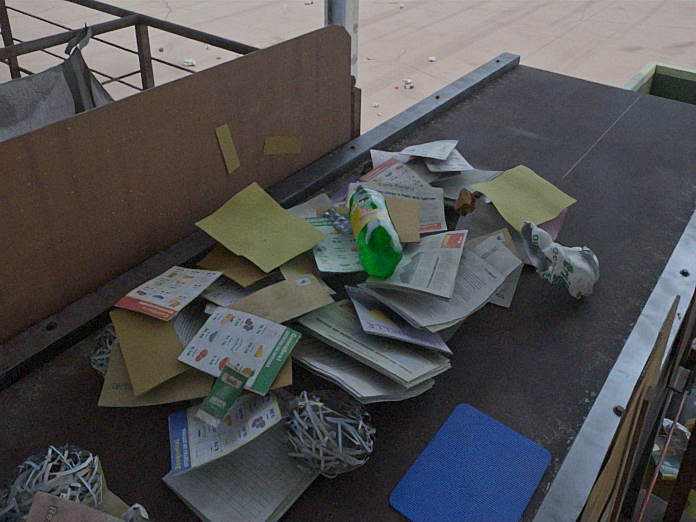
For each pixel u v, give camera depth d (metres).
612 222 1.941
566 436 1.265
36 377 1.385
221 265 1.541
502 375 1.403
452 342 1.489
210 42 2.839
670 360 1.524
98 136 1.489
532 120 2.592
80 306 1.524
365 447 1.142
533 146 2.386
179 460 1.137
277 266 1.473
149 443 1.242
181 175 1.728
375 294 1.442
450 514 1.118
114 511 1.091
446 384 1.379
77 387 1.362
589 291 1.603
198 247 1.736
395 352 1.316
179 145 1.694
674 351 1.556
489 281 1.510
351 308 1.463
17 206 1.374
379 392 1.200
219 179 1.850
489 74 2.937
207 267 1.557
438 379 1.391
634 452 0.878
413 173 1.951
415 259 1.528
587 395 1.356
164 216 1.719
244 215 1.658
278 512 1.109
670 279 1.635
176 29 2.964
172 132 1.663
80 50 2.760
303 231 1.592
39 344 1.413
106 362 1.337
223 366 1.236
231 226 1.618
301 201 2.029
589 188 2.118
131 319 1.342
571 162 2.278
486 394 1.356
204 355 1.260
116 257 1.625
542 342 1.492
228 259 1.558
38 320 1.491
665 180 2.170
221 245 1.617
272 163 2.023
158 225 1.710
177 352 1.283
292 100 2.018
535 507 1.134
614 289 1.663
